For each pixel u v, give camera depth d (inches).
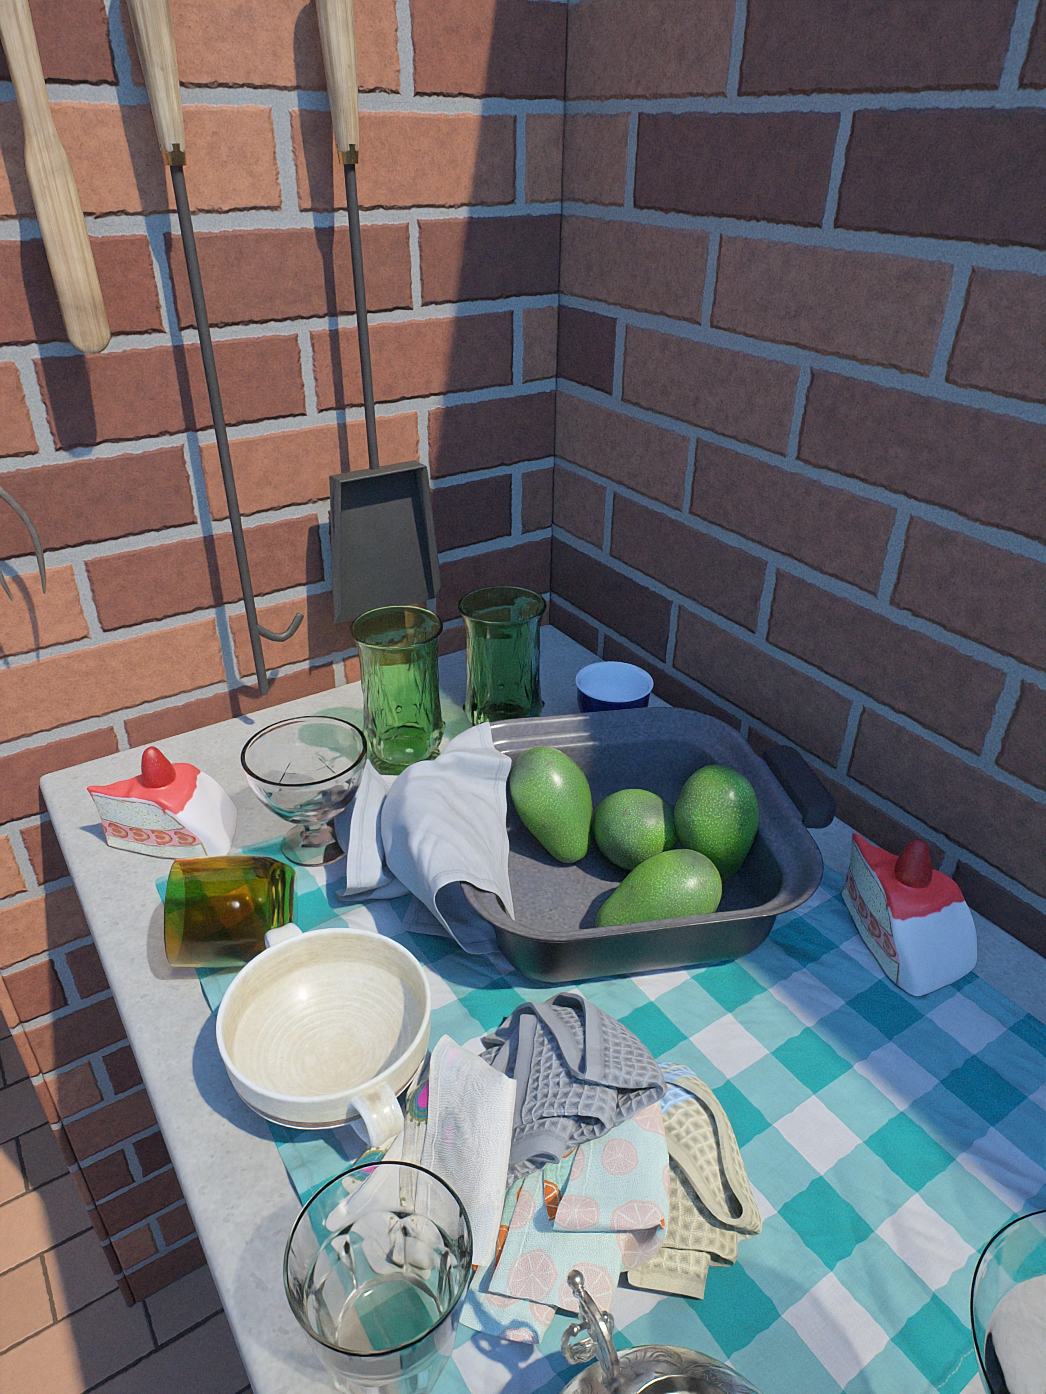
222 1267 19.69
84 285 26.56
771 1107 22.97
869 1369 18.12
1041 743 25.73
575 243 36.19
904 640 28.57
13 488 29.82
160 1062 23.94
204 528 33.89
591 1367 16.08
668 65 29.92
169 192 28.55
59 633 32.68
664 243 32.26
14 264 27.19
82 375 29.47
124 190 27.88
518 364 38.12
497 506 40.74
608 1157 19.90
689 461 34.30
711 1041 24.62
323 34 27.71
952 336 24.57
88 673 33.91
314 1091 22.34
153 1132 46.21
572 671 41.41
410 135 31.73
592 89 33.06
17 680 32.61
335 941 24.42
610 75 32.15
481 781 29.49
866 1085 23.52
